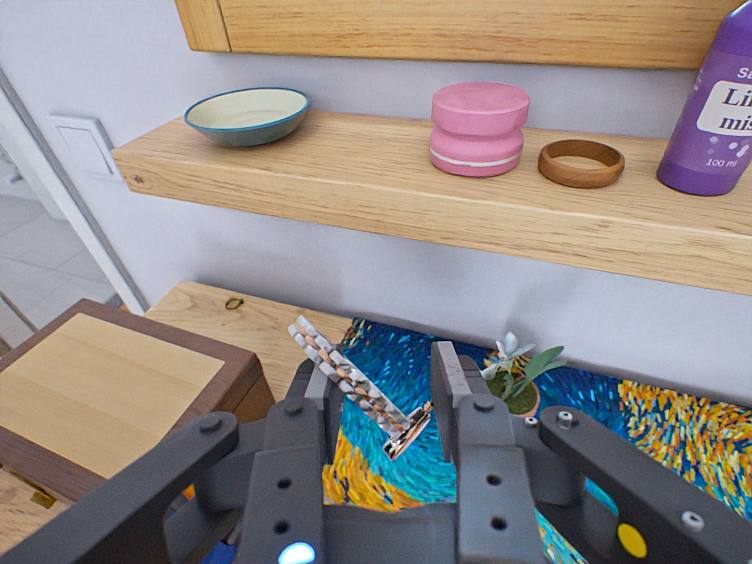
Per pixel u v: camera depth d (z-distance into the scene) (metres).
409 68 0.324
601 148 0.265
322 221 0.294
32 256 2.152
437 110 0.251
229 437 0.091
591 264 0.243
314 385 0.112
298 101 0.340
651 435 0.392
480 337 0.500
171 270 0.642
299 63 0.351
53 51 0.435
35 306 1.853
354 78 0.344
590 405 0.419
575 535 0.087
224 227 0.529
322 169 0.281
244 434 0.098
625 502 0.074
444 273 0.452
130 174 0.332
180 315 0.548
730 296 0.357
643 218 0.219
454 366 0.121
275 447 0.086
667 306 0.384
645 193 0.238
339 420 0.129
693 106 0.216
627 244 0.227
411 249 0.446
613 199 0.235
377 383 0.451
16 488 0.383
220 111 0.344
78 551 0.063
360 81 0.344
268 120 0.342
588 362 0.466
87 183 0.567
